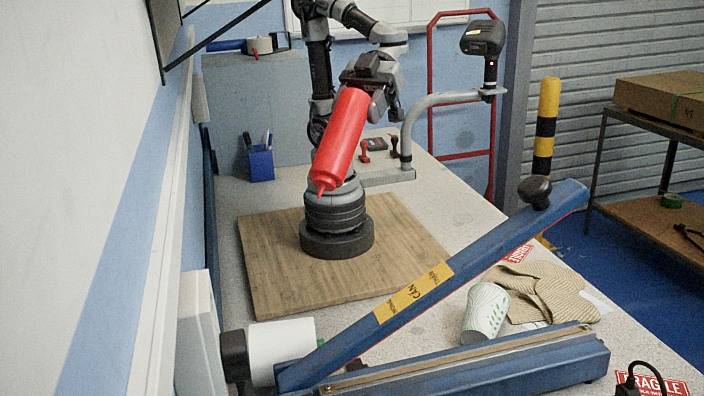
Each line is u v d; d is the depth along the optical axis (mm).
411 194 1484
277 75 1609
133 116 468
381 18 2430
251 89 1606
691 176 3242
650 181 3172
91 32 353
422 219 1340
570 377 785
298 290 1047
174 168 626
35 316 191
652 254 2623
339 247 1130
